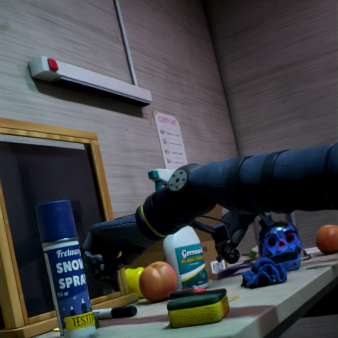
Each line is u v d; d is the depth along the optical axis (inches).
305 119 92.98
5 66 49.75
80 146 57.72
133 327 28.83
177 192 26.36
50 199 40.06
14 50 51.22
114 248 32.21
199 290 35.02
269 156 22.24
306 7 89.79
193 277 41.95
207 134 89.65
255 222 101.66
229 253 48.25
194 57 91.55
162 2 84.36
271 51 94.93
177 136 78.95
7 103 49.15
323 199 20.26
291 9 91.47
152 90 74.94
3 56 49.74
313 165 20.13
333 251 51.93
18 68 51.28
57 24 58.11
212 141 91.03
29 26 53.84
